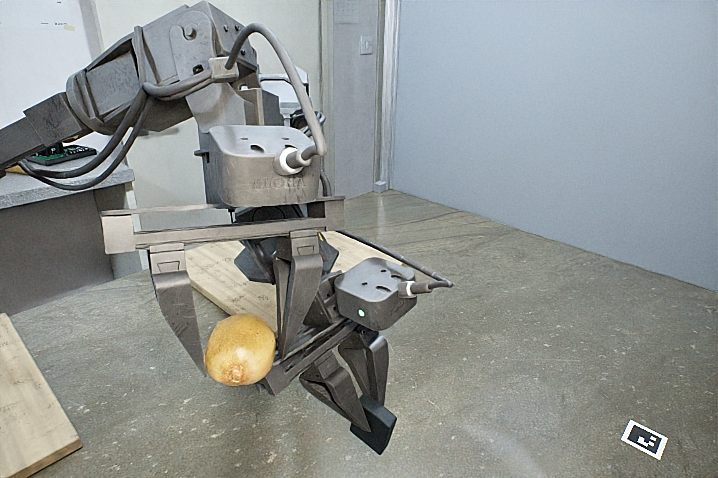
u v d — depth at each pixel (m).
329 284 0.364
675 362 0.722
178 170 1.668
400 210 1.280
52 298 1.637
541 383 0.674
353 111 2.452
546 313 0.838
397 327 0.791
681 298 0.893
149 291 0.879
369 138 2.611
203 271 0.918
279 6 1.745
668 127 0.891
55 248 1.595
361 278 0.325
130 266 1.566
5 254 1.492
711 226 0.891
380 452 0.424
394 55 1.272
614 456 0.563
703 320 0.827
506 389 0.662
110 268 1.756
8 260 1.503
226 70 0.258
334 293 0.345
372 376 0.407
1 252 1.482
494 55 1.088
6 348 0.696
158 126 0.350
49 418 0.577
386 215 1.245
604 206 1.017
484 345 0.751
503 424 0.604
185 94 0.257
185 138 1.648
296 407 0.624
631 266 1.008
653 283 0.943
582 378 0.686
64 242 1.610
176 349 0.728
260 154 0.199
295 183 0.212
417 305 0.853
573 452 0.567
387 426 0.394
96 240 1.687
